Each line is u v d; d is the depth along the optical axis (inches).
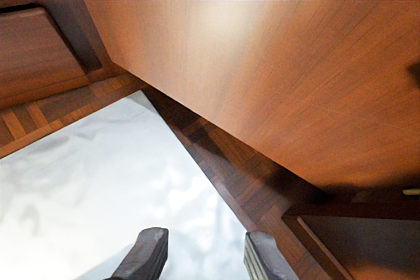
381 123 6.43
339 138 7.99
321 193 18.83
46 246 13.52
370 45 4.86
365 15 4.45
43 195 14.57
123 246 14.22
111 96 19.01
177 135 18.64
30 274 12.87
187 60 9.10
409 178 7.73
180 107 19.76
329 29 5.05
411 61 4.68
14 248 13.21
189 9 6.79
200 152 18.40
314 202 18.40
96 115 17.38
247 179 18.18
